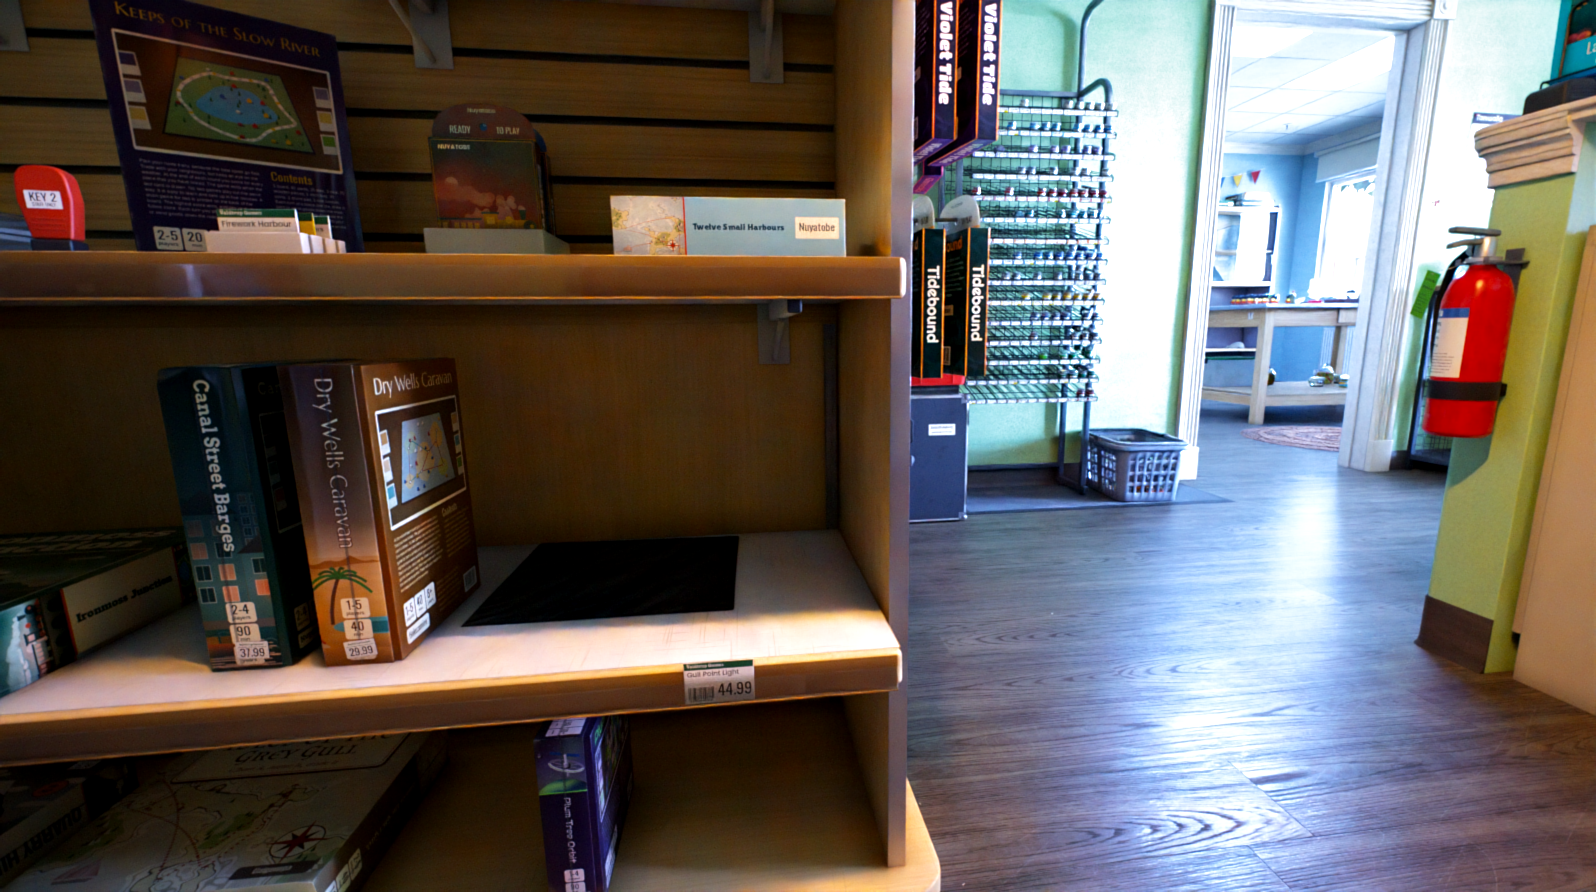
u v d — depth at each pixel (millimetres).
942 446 2538
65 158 828
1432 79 3121
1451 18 3057
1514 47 3162
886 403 684
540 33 877
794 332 994
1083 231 3028
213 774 823
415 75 865
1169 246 3099
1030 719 1273
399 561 630
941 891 883
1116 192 3017
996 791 1074
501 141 752
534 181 764
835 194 968
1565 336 1300
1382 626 1656
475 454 961
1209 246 3107
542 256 527
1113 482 2881
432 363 709
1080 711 1298
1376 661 1482
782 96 932
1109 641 1589
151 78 674
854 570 862
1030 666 1474
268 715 562
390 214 890
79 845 709
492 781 916
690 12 897
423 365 689
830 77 937
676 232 587
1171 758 1153
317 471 589
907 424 670
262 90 730
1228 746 1185
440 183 751
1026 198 2605
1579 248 1268
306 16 837
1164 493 2847
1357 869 913
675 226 586
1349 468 3528
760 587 807
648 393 980
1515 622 1392
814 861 772
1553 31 3176
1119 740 1205
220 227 561
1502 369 1328
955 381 2486
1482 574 1421
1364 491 3028
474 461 963
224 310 883
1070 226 2991
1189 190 3064
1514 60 3174
